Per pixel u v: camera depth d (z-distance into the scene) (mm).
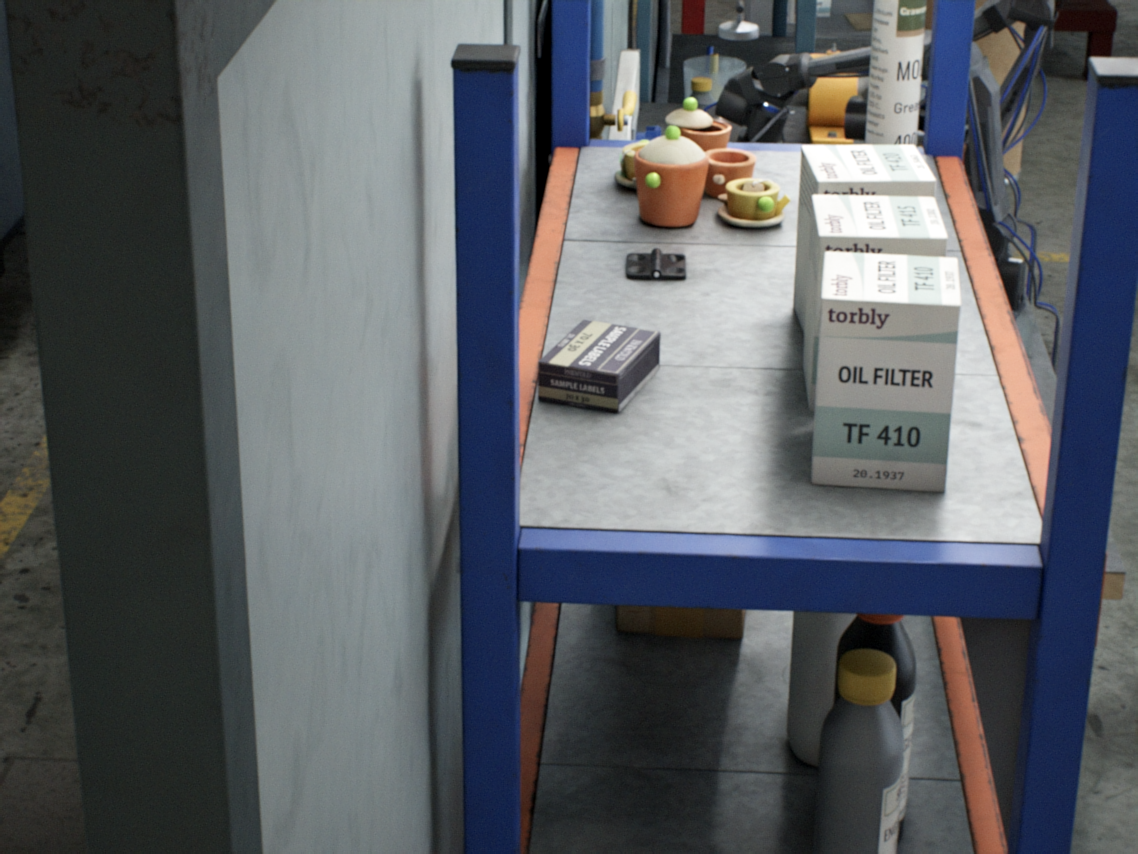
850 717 1733
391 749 1410
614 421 1763
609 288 2036
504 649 1591
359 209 1203
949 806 1978
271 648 982
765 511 1619
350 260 1177
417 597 1525
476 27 1812
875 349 1610
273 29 943
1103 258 1445
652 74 5512
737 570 1563
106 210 779
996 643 2837
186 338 797
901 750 1744
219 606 849
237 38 855
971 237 2172
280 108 964
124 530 830
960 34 2359
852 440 1641
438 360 1609
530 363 1874
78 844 3704
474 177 1449
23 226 6539
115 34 753
